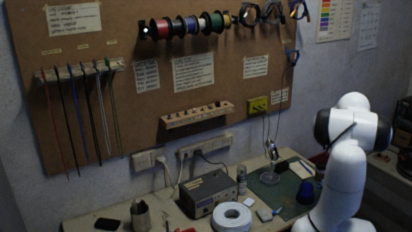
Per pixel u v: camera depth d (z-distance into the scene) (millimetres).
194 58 1480
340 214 880
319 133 917
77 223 1447
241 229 1346
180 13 1373
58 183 1394
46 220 1426
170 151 1620
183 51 1443
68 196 1438
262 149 1932
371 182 2372
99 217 1483
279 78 1773
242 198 1583
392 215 2254
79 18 1187
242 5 1459
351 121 883
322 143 922
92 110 1338
